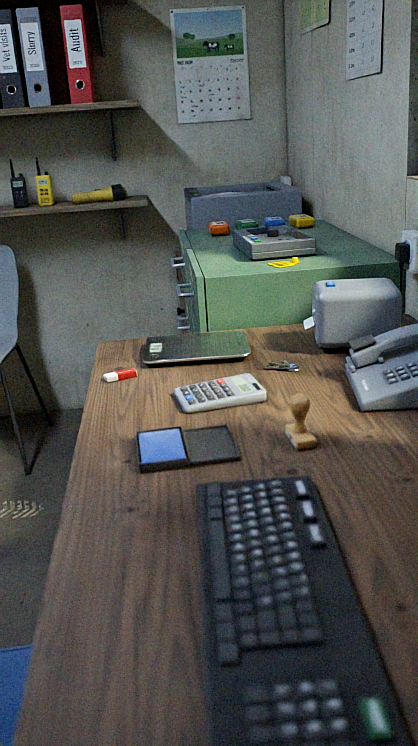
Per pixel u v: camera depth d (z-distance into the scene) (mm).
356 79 1810
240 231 1877
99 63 2605
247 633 596
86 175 2744
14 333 2695
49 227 2801
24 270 2852
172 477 917
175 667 592
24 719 548
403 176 1544
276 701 525
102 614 664
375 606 649
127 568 732
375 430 1012
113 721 541
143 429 1071
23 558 2017
